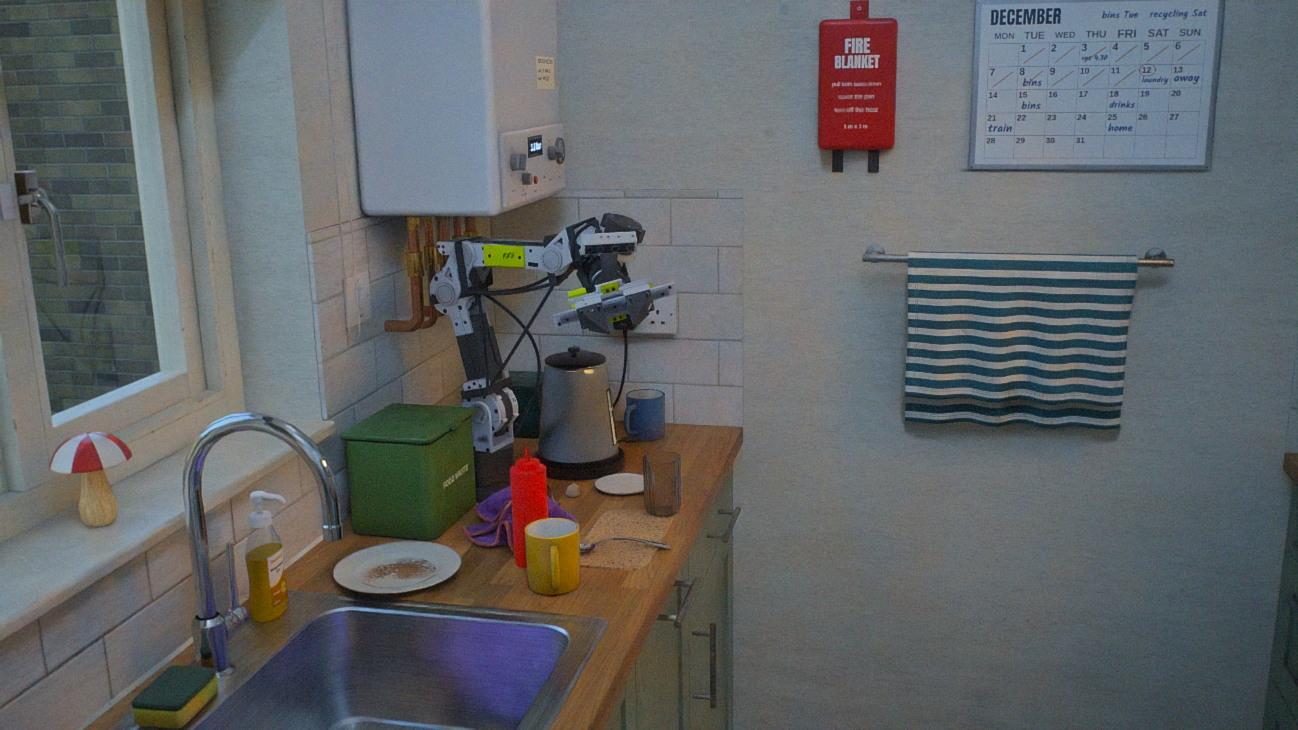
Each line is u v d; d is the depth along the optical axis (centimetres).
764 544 263.0
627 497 216.0
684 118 244.2
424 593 177.9
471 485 210.5
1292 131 219.2
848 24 228.4
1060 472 244.3
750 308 250.8
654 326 252.0
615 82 245.7
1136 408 237.7
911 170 236.5
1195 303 230.4
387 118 204.9
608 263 196.1
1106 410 234.2
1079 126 226.5
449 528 202.5
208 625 151.0
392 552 190.7
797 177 241.9
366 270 212.7
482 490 218.1
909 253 233.6
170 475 173.7
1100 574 247.5
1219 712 248.9
